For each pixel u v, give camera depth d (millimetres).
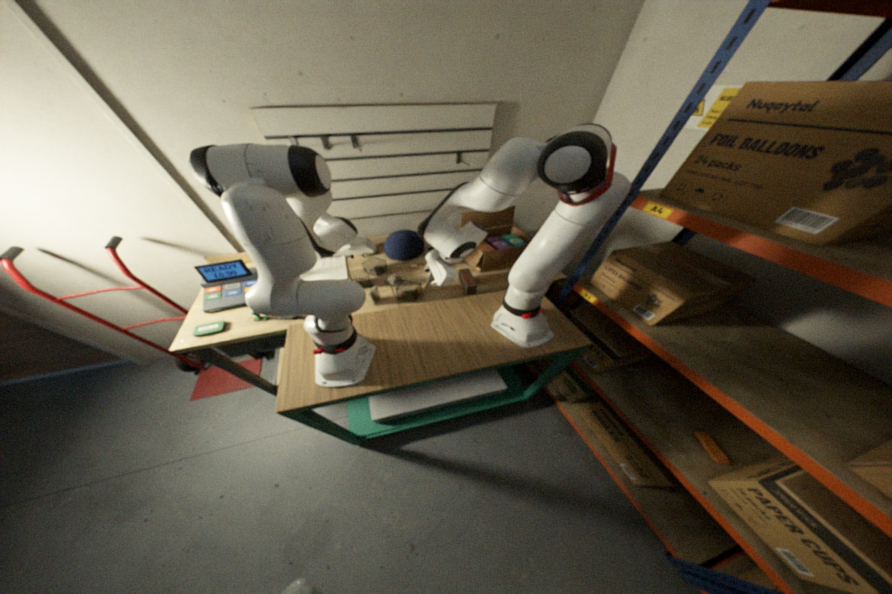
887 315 671
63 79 723
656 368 1186
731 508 796
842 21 609
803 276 782
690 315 889
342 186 1152
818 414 633
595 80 1099
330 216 831
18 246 981
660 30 916
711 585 888
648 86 998
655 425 989
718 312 915
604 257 1416
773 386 692
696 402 1060
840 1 491
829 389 685
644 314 869
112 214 1015
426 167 1186
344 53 831
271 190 423
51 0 625
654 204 693
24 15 623
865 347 718
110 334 1487
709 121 868
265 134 930
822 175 466
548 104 1125
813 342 804
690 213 628
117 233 1074
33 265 1085
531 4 858
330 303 561
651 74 978
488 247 1249
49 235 1014
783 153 499
